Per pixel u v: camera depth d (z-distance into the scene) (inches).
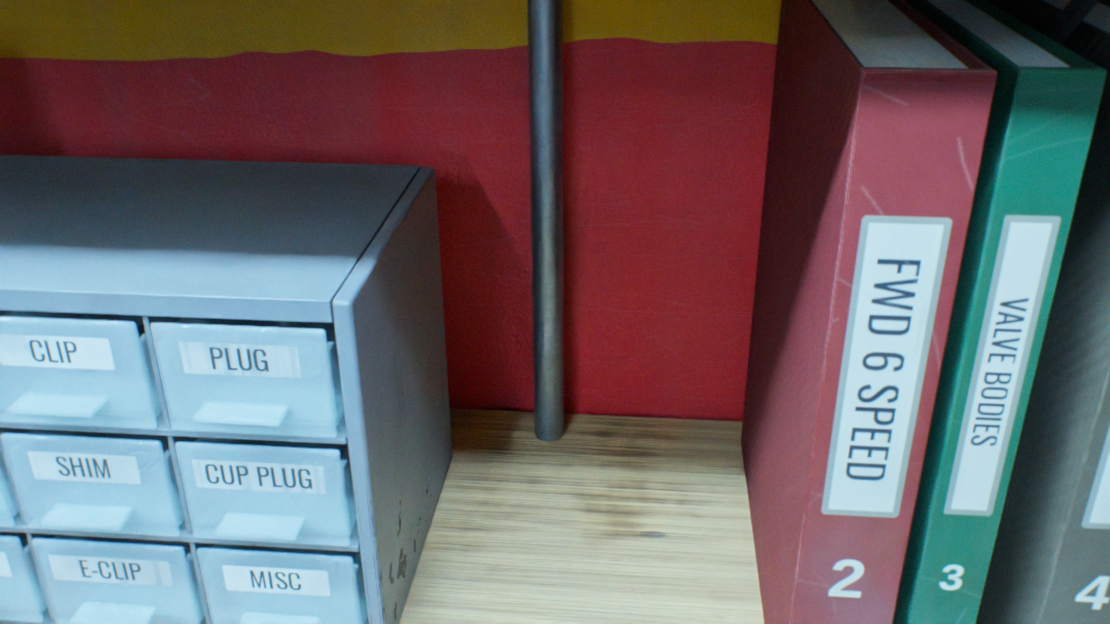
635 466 23.25
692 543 20.81
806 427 14.85
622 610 19.07
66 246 16.73
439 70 21.96
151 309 15.18
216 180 19.68
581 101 21.98
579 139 22.36
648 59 21.44
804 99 16.19
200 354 15.35
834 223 13.25
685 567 20.15
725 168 22.35
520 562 20.30
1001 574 16.92
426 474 20.65
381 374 16.74
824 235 13.95
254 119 22.84
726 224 22.93
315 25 21.76
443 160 22.86
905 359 13.53
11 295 15.30
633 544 20.78
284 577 17.20
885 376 13.67
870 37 14.38
